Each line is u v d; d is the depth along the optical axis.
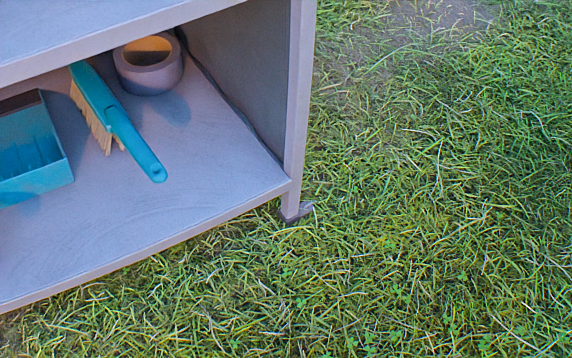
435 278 0.567
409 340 0.517
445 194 0.677
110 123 0.656
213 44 0.762
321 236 0.661
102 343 0.573
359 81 0.894
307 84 0.539
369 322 0.544
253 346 0.548
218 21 0.714
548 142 0.709
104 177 0.662
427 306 0.546
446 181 0.695
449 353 0.479
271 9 0.552
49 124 0.750
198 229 0.590
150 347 0.560
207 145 0.687
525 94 0.784
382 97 0.860
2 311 0.527
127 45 0.817
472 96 0.798
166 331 0.579
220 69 0.765
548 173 0.662
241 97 0.731
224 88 0.775
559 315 0.485
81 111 0.772
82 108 0.771
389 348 0.514
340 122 0.828
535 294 0.514
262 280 0.621
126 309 0.610
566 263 0.540
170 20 0.417
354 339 0.533
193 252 0.670
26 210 0.629
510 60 0.865
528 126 0.745
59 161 0.632
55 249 0.577
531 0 1.021
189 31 0.842
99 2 0.429
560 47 0.874
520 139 0.727
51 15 0.421
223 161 0.661
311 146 0.796
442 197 0.674
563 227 0.584
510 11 0.994
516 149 0.711
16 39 0.399
